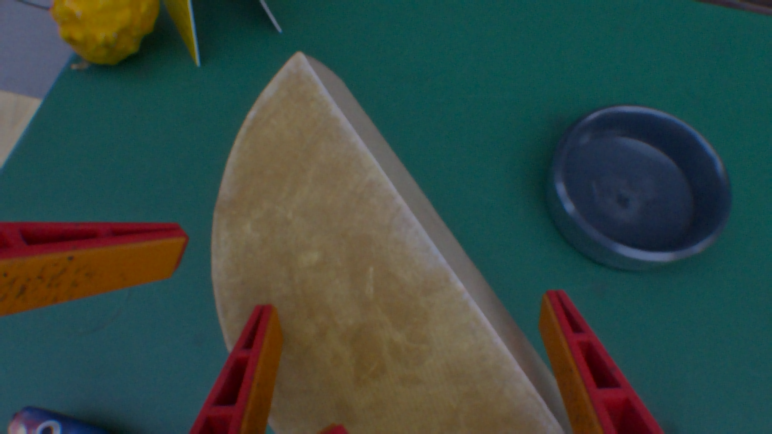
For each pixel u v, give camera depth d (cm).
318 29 41.6
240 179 15.5
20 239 9.6
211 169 36.7
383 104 38.9
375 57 40.6
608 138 37.0
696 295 33.4
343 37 41.3
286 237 14.7
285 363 14.3
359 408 13.4
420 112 38.7
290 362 14.2
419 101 39.0
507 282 33.7
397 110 38.7
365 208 13.8
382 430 13.2
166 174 36.5
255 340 12.5
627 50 41.0
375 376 13.3
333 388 13.7
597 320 32.8
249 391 11.2
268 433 30.1
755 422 30.5
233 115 38.5
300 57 15.1
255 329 13.1
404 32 41.6
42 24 136.6
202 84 39.5
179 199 35.8
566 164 36.2
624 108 34.9
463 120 38.4
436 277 12.9
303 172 14.6
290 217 14.7
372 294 13.5
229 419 10.8
